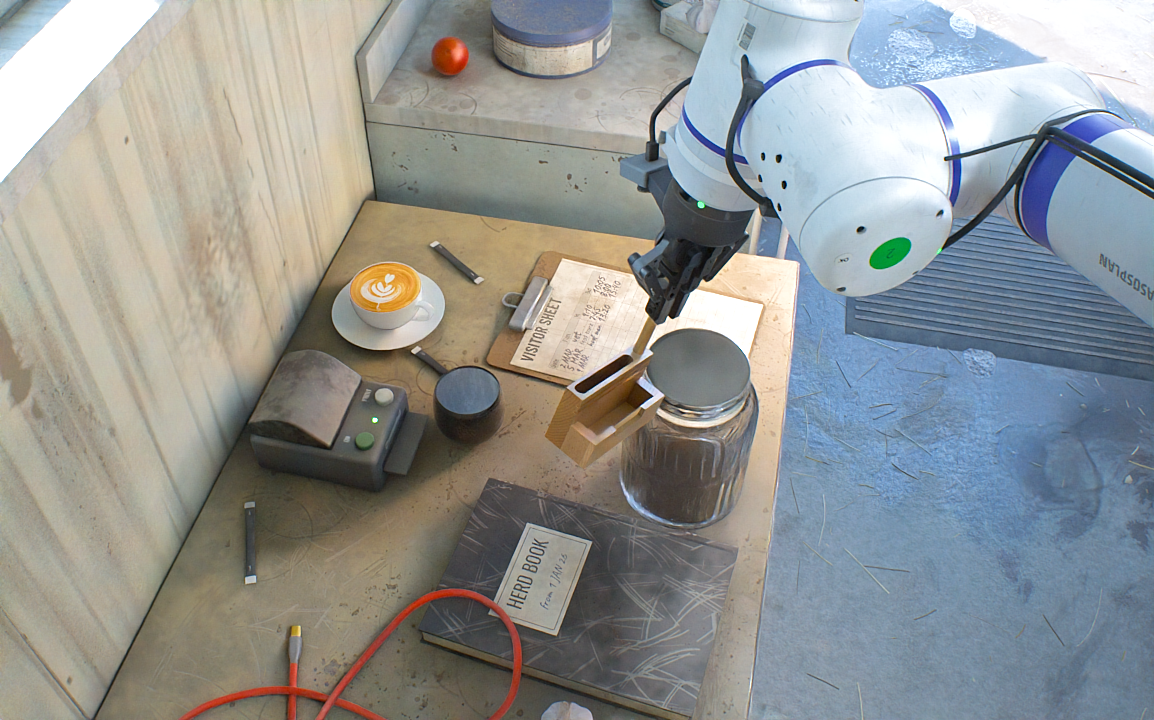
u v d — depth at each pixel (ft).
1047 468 6.910
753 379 4.420
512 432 4.287
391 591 3.797
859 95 2.325
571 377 4.456
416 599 3.770
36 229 2.851
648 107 4.981
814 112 2.299
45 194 2.867
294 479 4.168
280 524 4.020
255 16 3.913
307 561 3.900
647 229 5.198
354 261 5.049
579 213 5.243
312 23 4.423
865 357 7.709
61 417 3.098
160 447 3.719
